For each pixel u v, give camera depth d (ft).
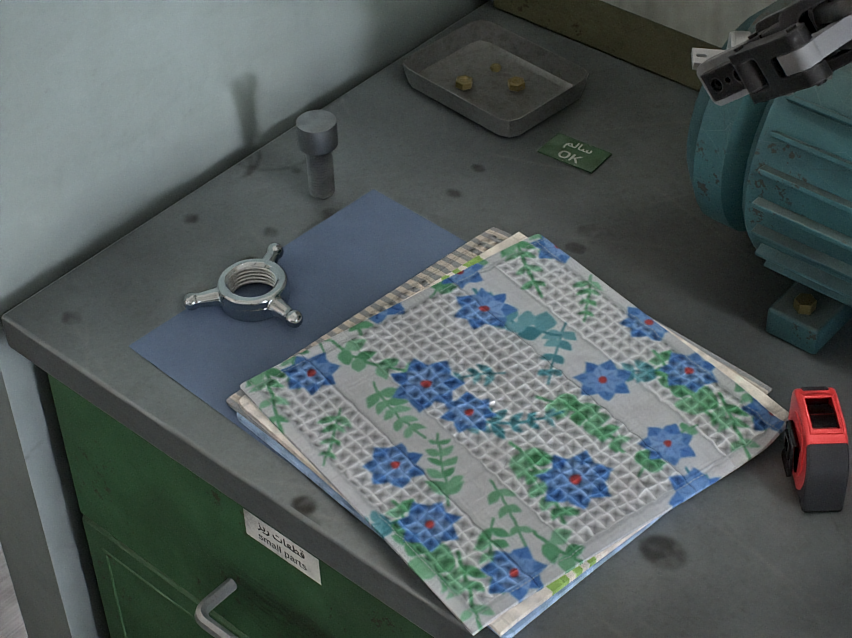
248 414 3.491
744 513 3.271
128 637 4.500
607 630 3.063
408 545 3.178
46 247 3.904
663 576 3.156
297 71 4.353
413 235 3.974
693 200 4.050
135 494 3.968
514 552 3.155
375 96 4.444
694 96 4.396
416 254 3.919
